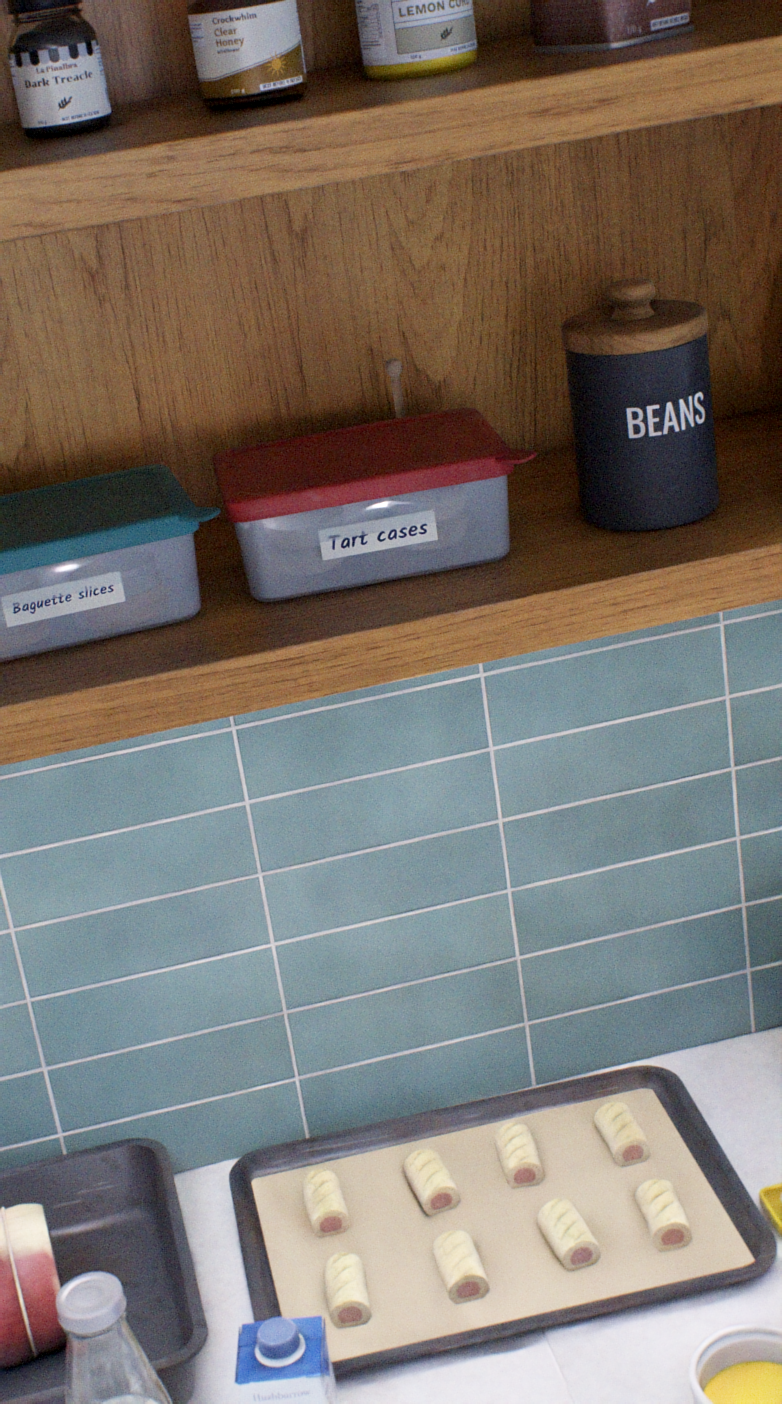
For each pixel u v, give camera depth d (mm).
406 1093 1605
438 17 1147
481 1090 1618
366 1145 1575
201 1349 1390
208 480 1397
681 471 1222
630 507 1232
